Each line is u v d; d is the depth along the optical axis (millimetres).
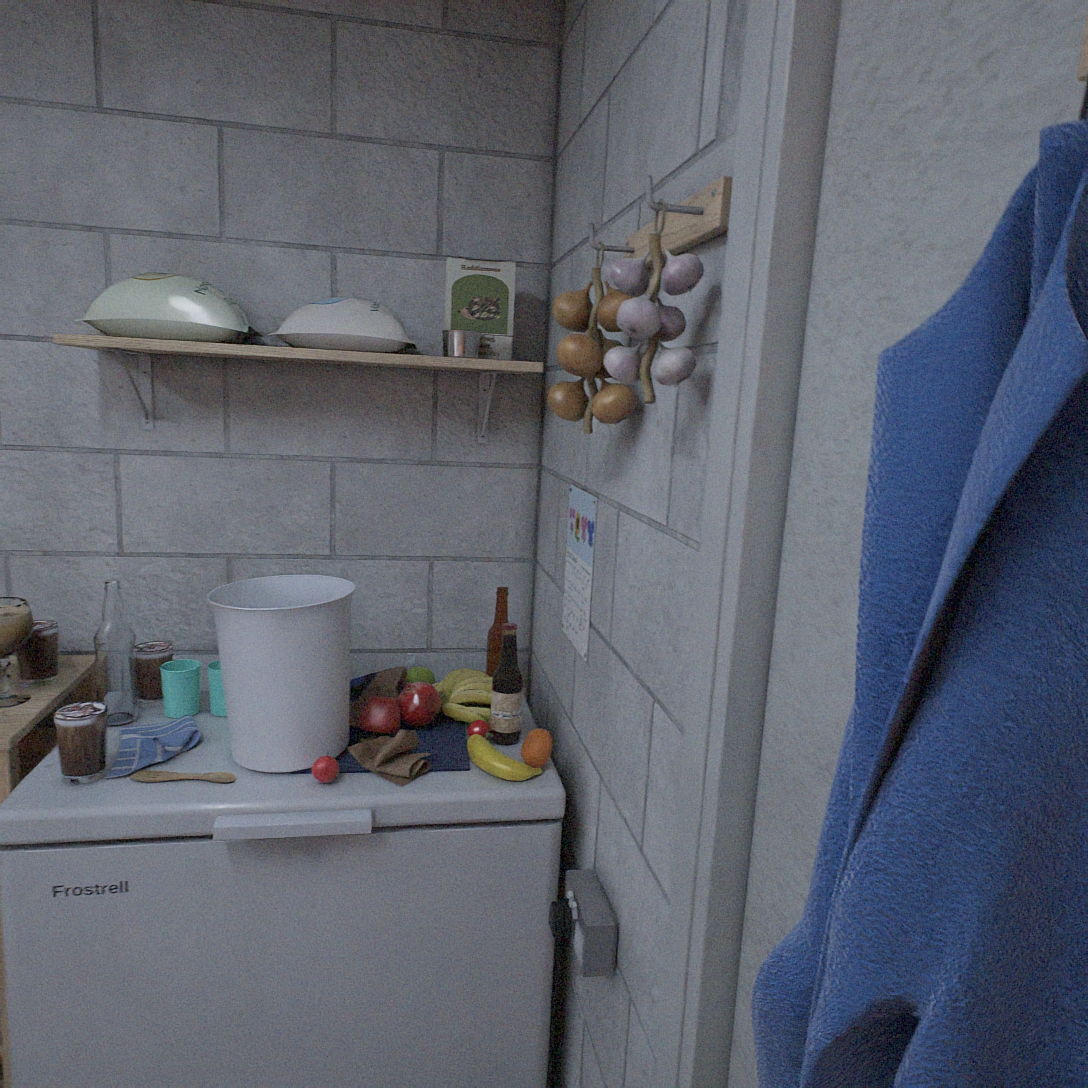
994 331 431
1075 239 390
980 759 400
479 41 1733
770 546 809
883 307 649
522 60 1754
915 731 421
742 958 882
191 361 1750
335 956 1389
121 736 1530
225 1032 1380
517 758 1518
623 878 1213
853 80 699
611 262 1337
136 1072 1365
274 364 1780
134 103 1645
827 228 735
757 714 841
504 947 1442
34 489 1743
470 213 1792
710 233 888
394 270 1787
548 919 1449
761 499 798
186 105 1661
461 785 1403
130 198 1674
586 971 1231
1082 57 446
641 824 1133
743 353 801
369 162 1739
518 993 1464
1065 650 393
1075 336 362
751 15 793
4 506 1739
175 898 1322
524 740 1499
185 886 1321
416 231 1780
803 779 760
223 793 1337
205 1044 1377
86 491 1761
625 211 1273
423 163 1757
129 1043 1353
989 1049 416
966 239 558
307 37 1676
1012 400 386
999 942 408
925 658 435
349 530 1873
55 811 1265
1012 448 375
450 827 1391
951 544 404
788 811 787
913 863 420
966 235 558
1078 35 472
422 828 1383
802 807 761
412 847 1377
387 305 1798
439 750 1524
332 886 1365
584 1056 1425
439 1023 1447
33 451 1730
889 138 647
